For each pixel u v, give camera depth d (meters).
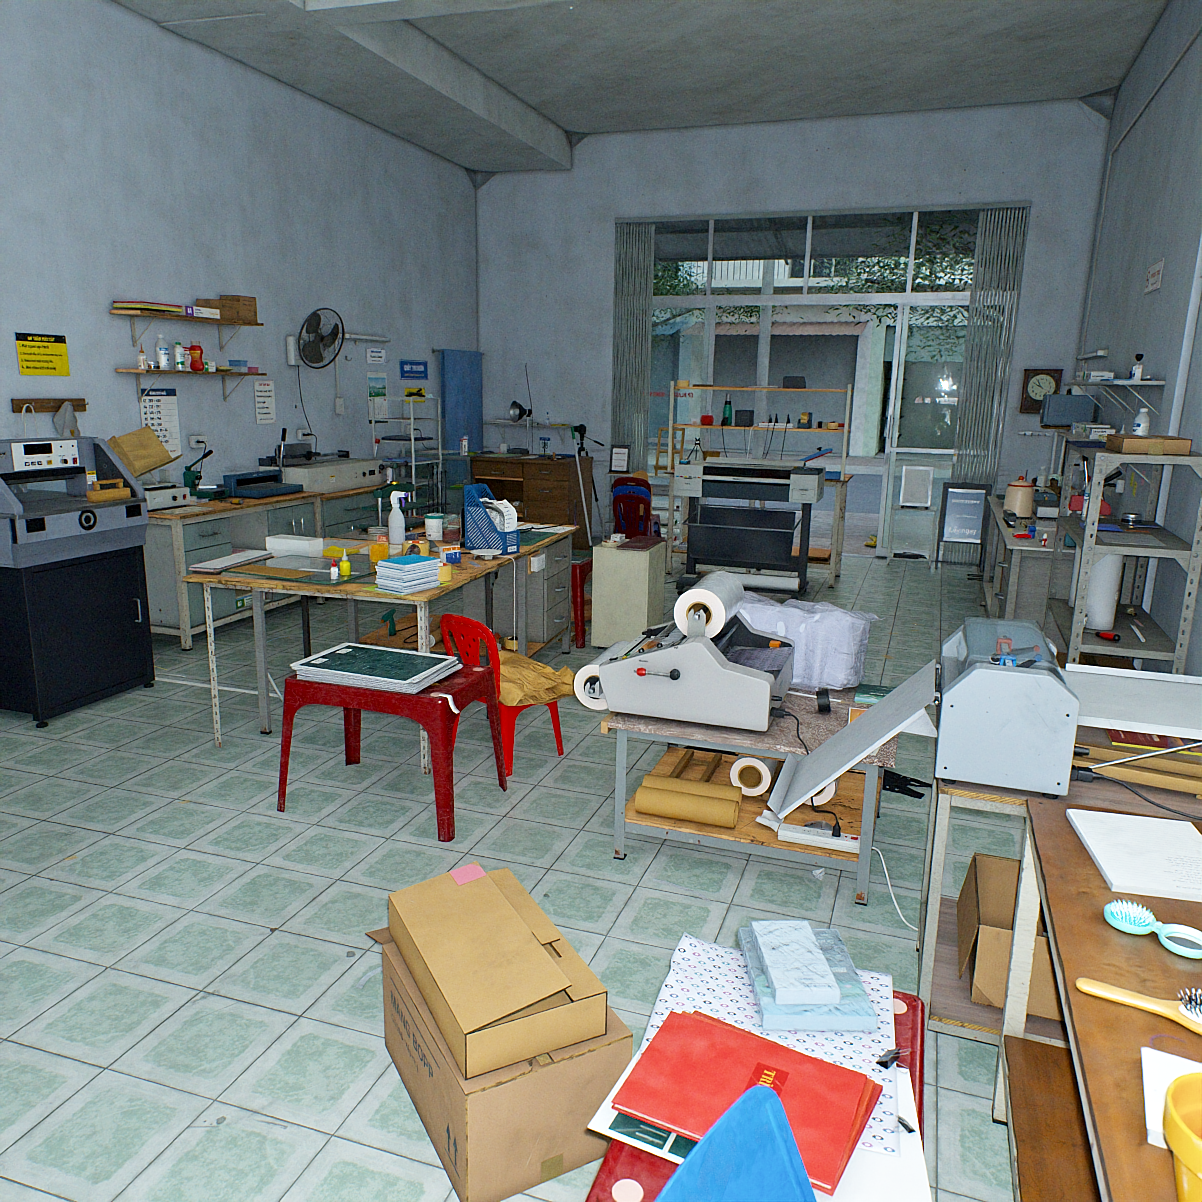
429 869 3.132
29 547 4.142
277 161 6.737
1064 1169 1.718
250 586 3.828
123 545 4.633
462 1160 1.845
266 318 6.765
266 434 6.871
